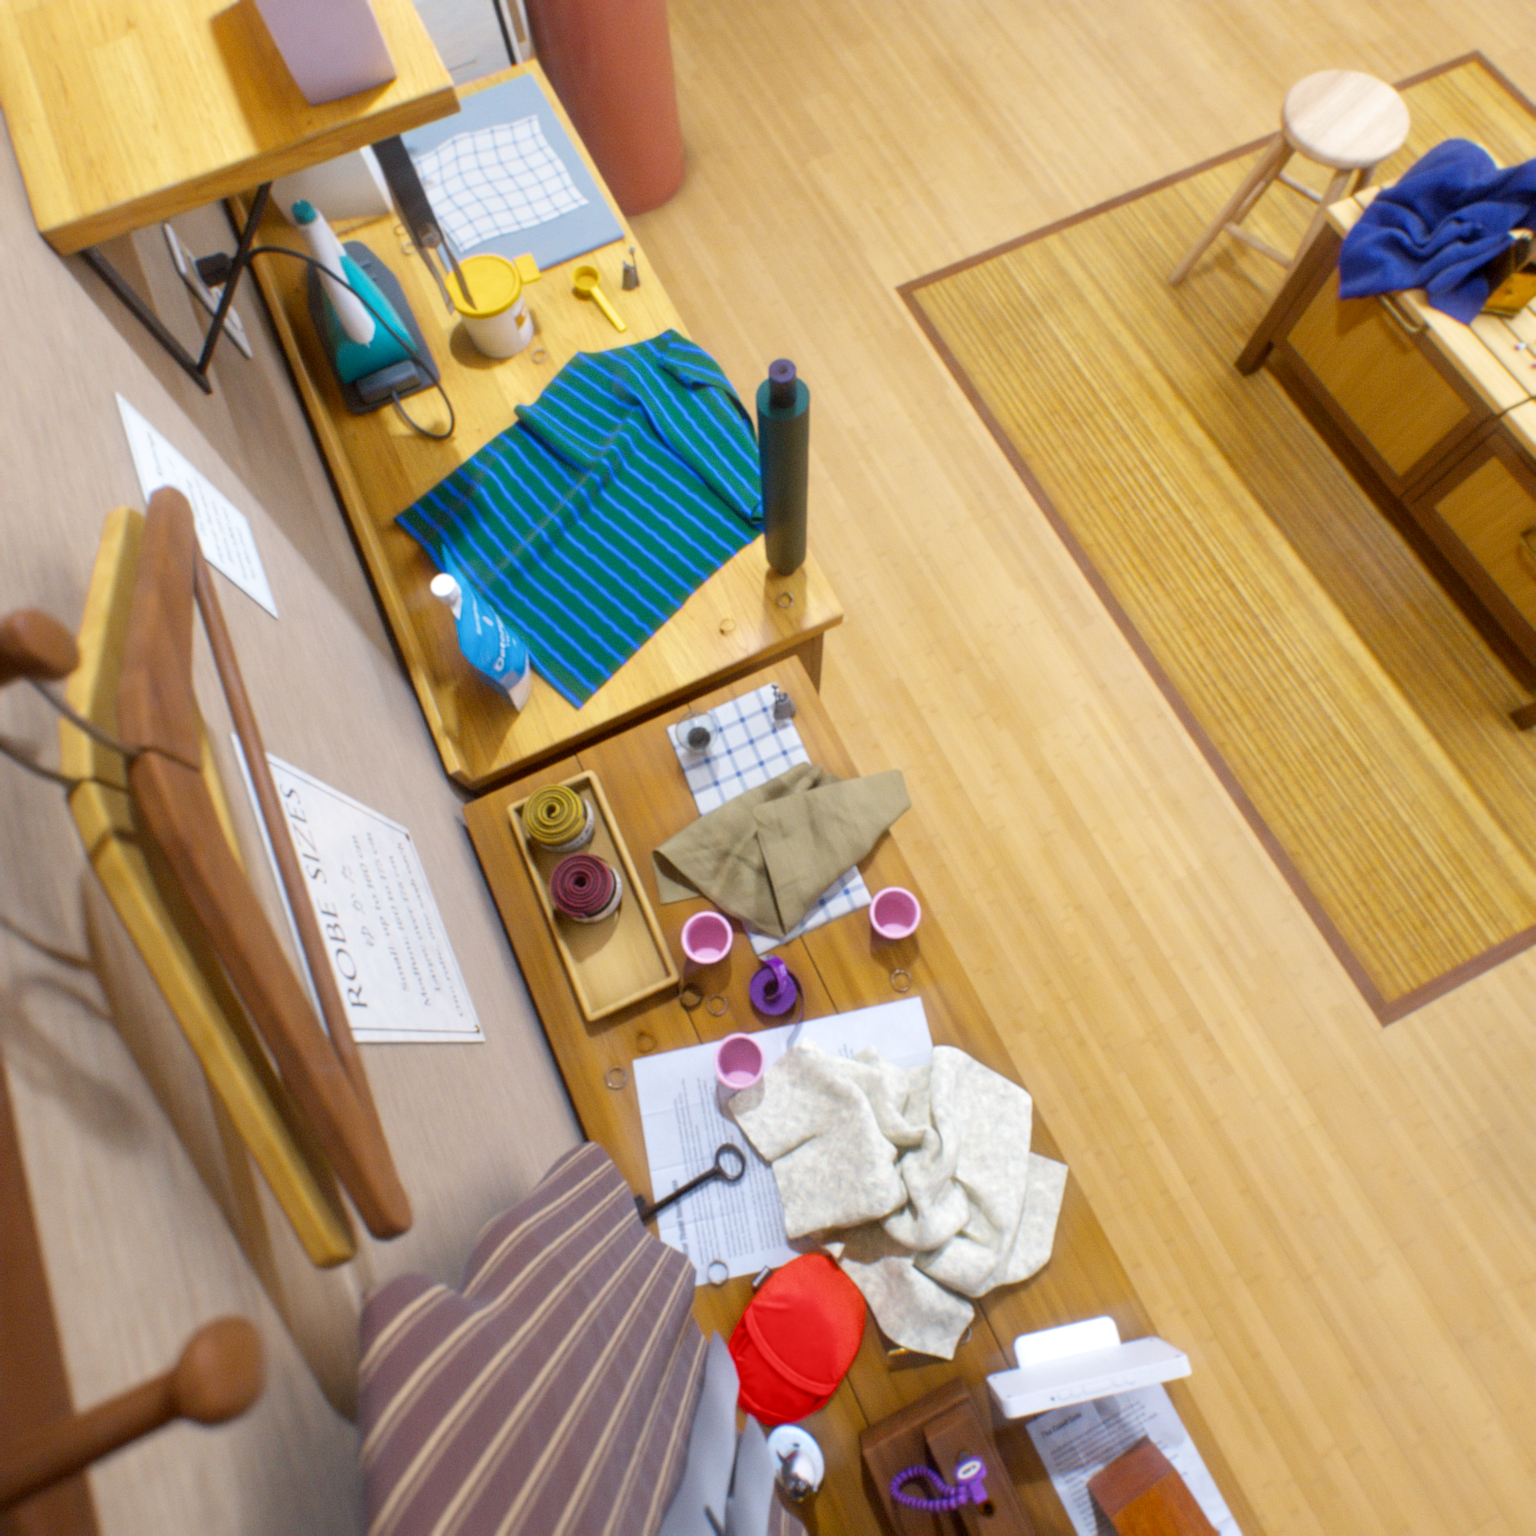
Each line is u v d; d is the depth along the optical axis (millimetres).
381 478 1159
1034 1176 850
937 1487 702
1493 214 1661
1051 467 2131
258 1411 324
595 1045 898
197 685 533
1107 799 1888
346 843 641
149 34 653
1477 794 1877
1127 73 2503
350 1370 385
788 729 991
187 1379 191
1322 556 2047
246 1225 363
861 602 2035
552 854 950
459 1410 315
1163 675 1968
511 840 962
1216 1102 1708
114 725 346
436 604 1103
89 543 485
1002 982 1781
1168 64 2510
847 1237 824
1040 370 2214
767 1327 805
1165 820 1872
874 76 2519
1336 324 1902
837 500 2115
